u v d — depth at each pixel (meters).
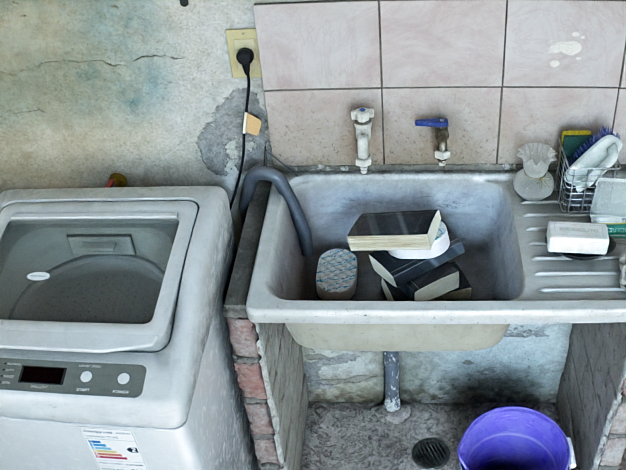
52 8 1.612
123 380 1.321
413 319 1.448
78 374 1.338
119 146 1.836
